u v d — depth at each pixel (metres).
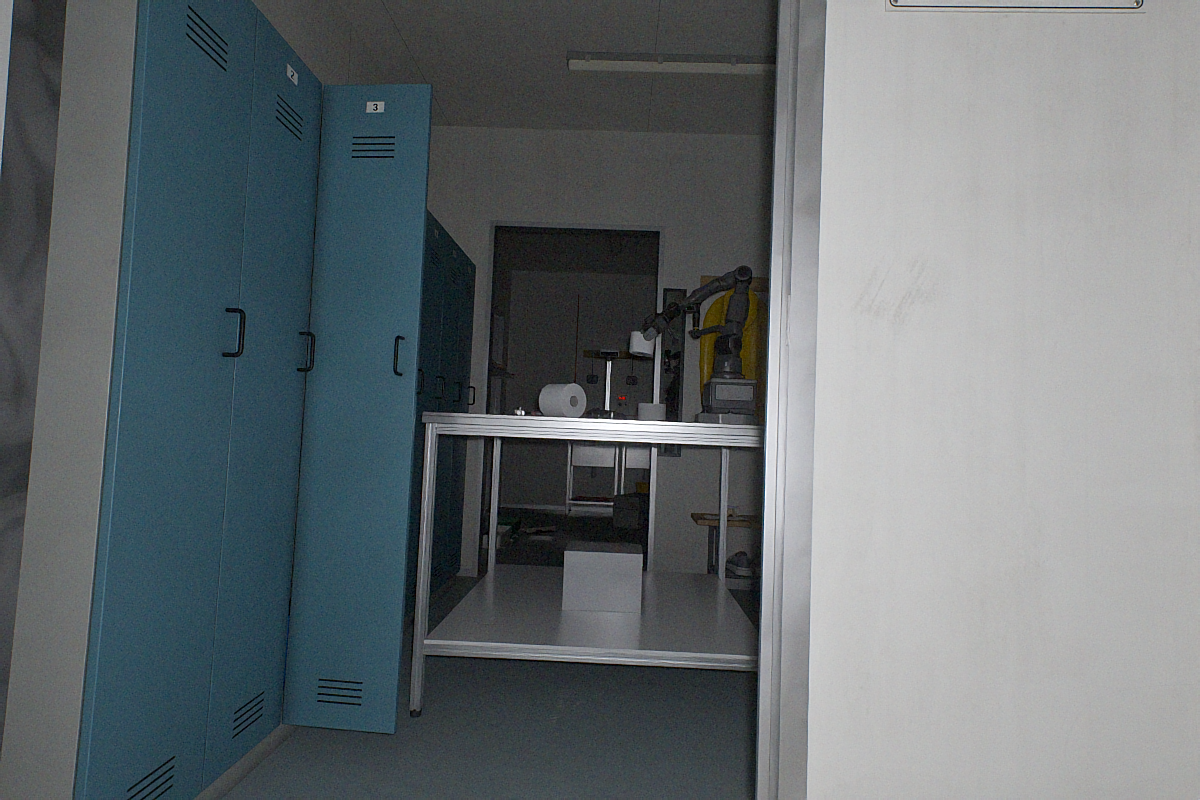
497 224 3.827
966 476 0.741
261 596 1.544
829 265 0.757
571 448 6.684
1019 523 0.737
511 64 3.193
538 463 7.149
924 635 0.733
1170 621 0.727
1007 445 0.742
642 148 3.833
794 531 0.739
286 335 1.607
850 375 0.750
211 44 1.288
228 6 1.338
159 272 1.166
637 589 2.284
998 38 0.766
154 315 1.158
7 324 0.835
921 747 0.727
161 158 1.162
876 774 0.727
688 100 3.460
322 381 1.706
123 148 1.109
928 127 0.763
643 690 2.164
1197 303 0.745
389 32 2.982
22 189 0.849
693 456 3.731
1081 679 0.726
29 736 1.061
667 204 3.812
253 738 1.540
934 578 0.736
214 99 1.302
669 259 3.794
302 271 1.674
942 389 0.747
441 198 3.847
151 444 1.163
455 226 3.837
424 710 1.946
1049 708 0.726
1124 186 0.754
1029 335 0.747
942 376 0.747
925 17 0.770
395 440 1.675
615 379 7.176
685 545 3.706
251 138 1.431
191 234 1.247
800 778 0.724
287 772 1.580
